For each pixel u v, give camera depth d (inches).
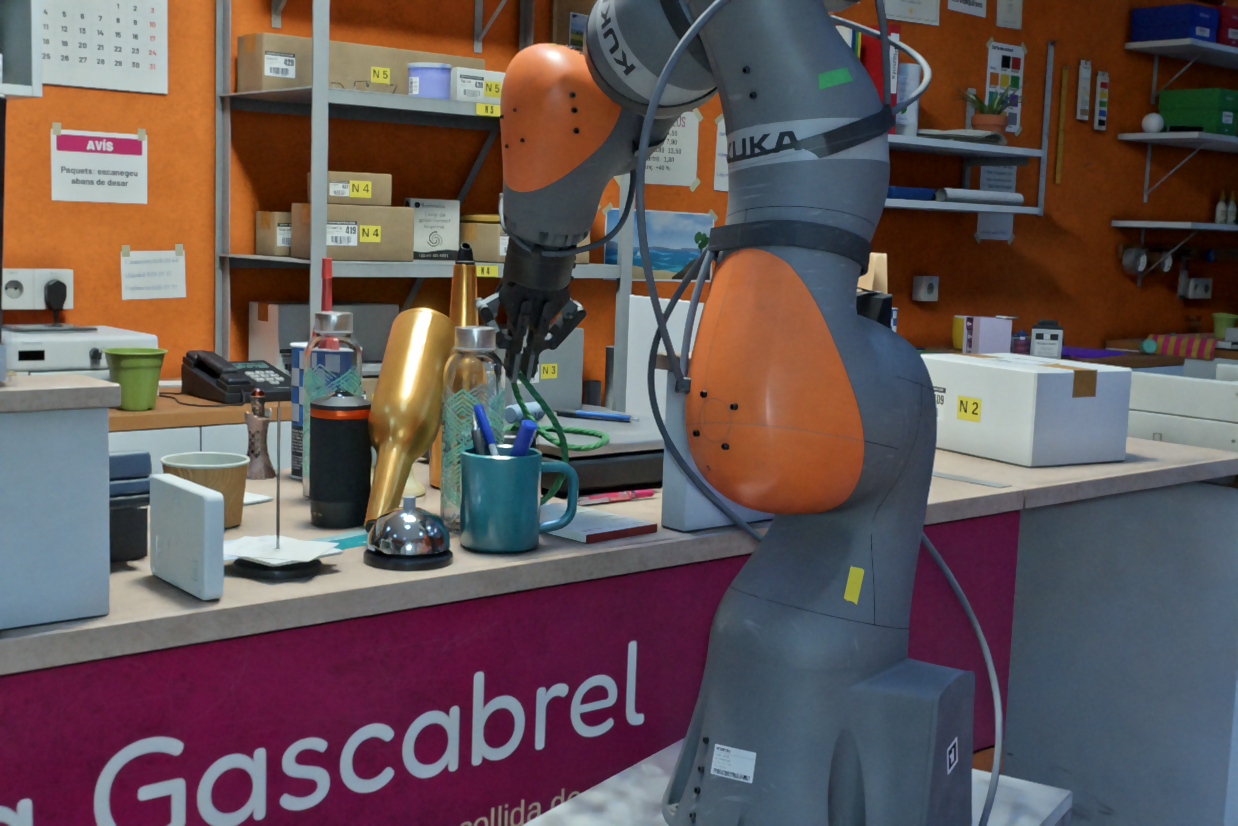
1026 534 108.43
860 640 49.15
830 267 47.79
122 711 48.08
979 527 77.10
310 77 133.59
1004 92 194.56
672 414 64.71
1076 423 87.52
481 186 154.80
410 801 55.84
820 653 48.84
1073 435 87.52
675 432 64.63
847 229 48.25
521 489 59.05
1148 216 237.95
